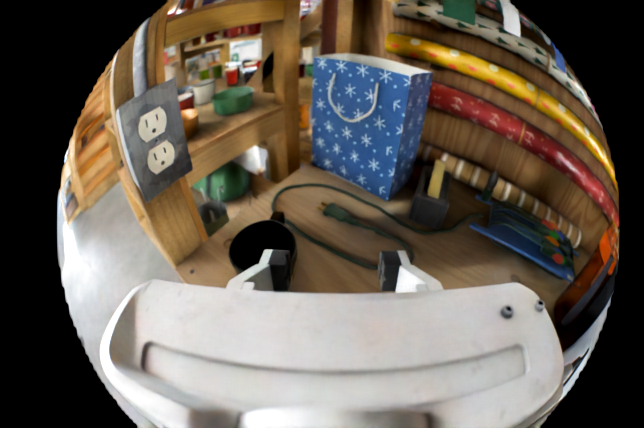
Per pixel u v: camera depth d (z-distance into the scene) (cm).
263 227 32.2
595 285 19.7
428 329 8.6
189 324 8.3
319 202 46.4
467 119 44.0
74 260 119.4
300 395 6.6
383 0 38.8
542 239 35.4
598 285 18.9
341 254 38.1
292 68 62.0
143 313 8.2
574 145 32.9
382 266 14.4
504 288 10.2
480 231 39.3
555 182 41.3
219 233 40.2
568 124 28.7
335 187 48.7
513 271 37.3
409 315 9.3
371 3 40.7
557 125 34.0
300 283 34.9
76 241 134.2
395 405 6.2
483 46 34.9
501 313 8.8
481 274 36.9
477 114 41.2
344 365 7.4
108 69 58.3
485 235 43.0
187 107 58.4
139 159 19.1
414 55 41.7
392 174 43.4
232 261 27.1
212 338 7.9
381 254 14.8
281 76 61.4
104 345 5.3
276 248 34.3
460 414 5.3
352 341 8.3
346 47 47.4
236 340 8.0
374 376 7.3
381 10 41.1
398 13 36.4
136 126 17.1
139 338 7.0
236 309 9.3
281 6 44.9
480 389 6.2
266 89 91.7
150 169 20.8
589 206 36.1
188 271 34.5
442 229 42.6
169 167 23.1
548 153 35.3
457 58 36.8
